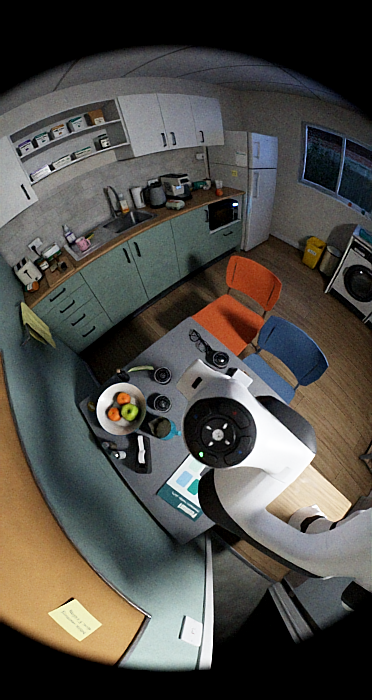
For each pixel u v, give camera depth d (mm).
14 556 112
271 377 1080
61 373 1045
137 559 346
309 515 445
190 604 230
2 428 336
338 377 1377
